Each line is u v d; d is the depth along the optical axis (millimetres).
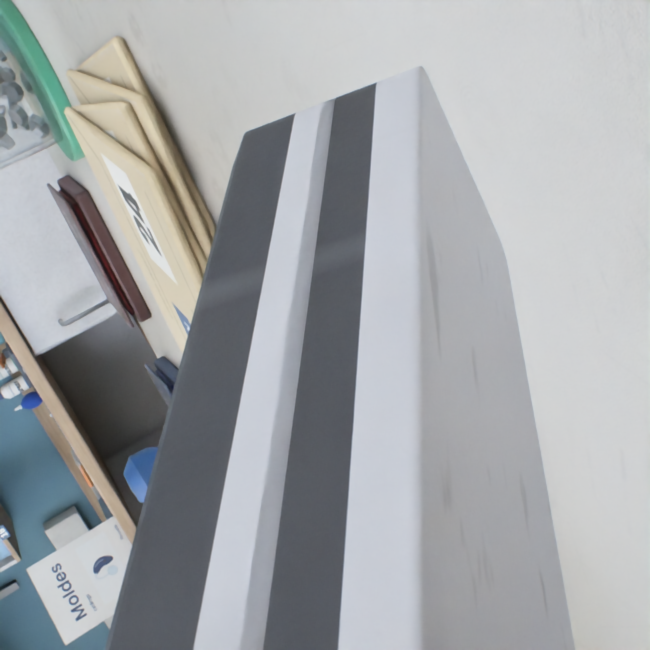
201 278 298
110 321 2378
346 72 151
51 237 1782
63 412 1865
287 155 56
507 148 120
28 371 1811
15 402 2341
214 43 204
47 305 1814
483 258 60
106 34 296
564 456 153
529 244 128
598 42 94
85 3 299
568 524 167
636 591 156
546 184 116
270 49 176
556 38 100
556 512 169
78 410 2406
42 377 1827
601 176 105
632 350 118
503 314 62
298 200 52
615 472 140
